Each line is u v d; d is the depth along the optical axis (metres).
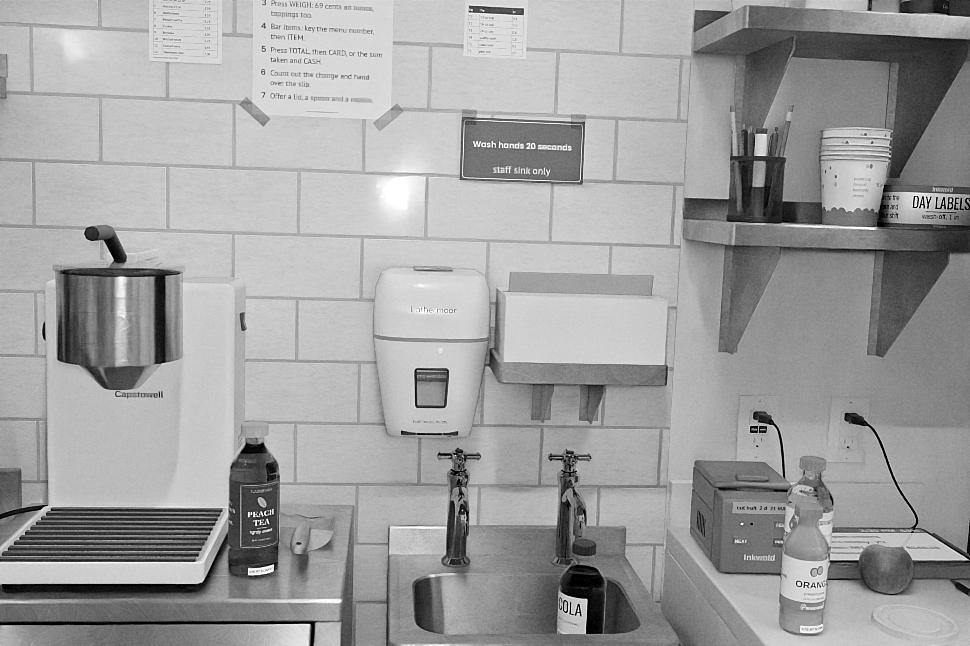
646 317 1.526
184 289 1.414
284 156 1.597
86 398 1.418
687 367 1.700
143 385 1.423
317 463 1.660
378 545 1.687
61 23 1.543
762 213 1.507
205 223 1.598
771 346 1.709
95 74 1.556
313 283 1.624
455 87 1.608
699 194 1.667
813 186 1.683
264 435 1.287
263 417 1.643
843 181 1.503
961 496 1.773
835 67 1.662
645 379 1.535
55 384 1.412
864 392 1.734
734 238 1.431
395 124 1.606
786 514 1.386
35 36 1.542
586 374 1.526
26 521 1.479
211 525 1.379
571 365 1.522
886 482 1.744
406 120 1.607
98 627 1.198
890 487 1.734
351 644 1.626
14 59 1.543
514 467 1.691
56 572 1.213
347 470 1.666
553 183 1.636
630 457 1.707
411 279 1.545
